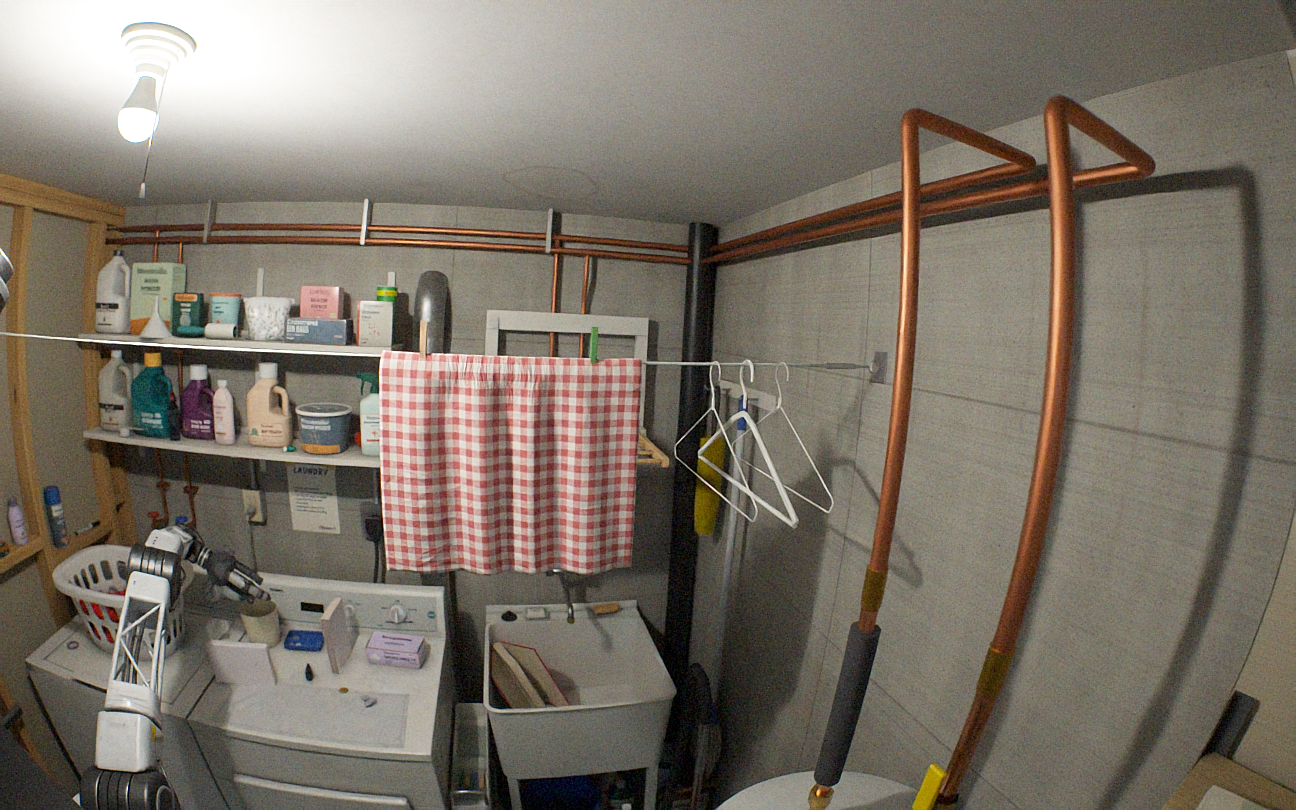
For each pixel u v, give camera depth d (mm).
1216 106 350
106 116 554
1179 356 431
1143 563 445
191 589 1186
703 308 1831
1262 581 285
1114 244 521
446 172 1225
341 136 902
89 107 498
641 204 1573
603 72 686
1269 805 146
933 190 805
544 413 818
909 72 593
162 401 1210
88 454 1119
